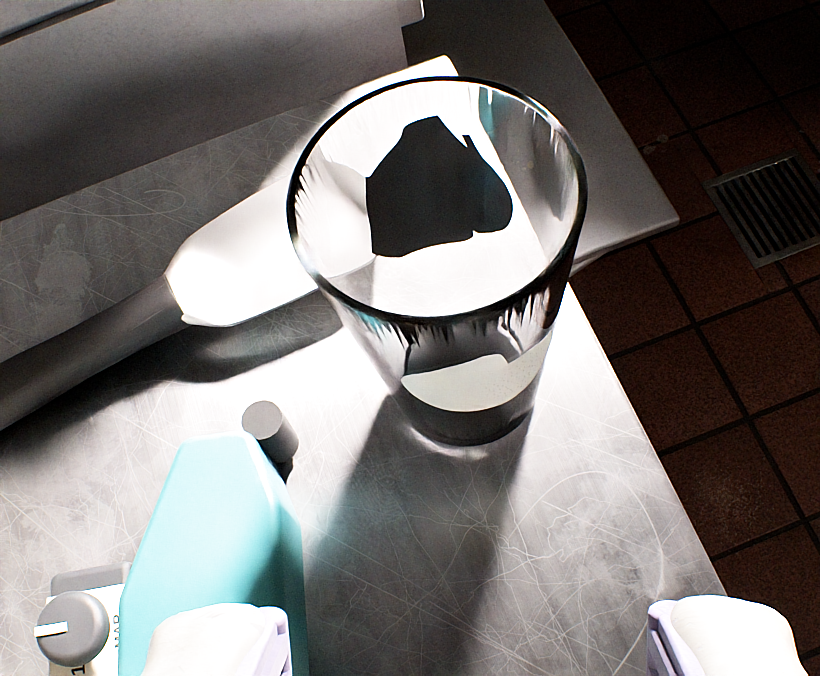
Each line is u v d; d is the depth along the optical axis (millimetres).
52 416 434
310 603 382
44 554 406
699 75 1565
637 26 1627
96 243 473
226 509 360
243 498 361
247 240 449
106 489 415
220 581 348
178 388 432
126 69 472
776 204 1444
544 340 319
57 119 484
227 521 358
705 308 1385
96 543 405
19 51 439
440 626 371
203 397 428
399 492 397
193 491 365
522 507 387
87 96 478
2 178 506
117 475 417
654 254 1437
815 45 1562
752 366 1338
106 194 485
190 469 369
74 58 454
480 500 391
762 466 1275
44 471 423
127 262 465
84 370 422
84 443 426
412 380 318
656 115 1542
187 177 482
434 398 333
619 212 962
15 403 417
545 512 385
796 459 1272
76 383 427
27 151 496
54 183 524
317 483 404
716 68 1567
